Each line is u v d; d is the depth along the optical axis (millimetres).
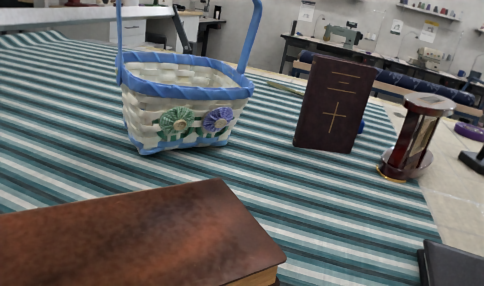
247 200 376
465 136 795
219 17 4646
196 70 519
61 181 341
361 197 423
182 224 263
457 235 373
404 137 465
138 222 254
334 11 4307
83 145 422
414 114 443
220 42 4954
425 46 4137
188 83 520
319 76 480
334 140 533
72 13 604
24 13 498
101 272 201
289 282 271
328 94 494
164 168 408
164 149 429
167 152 447
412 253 329
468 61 4036
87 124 483
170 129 397
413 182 490
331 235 340
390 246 336
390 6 4064
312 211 376
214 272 222
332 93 494
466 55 4014
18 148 383
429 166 521
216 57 5074
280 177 437
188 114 392
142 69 469
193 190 310
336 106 505
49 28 2361
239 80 471
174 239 245
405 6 3880
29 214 234
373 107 880
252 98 748
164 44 1243
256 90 818
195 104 386
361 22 4264
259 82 900
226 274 222
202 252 238
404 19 4078
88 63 814
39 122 460
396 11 4067
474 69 4052
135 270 209
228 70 500
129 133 435
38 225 226
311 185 431
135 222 254
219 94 390
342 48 3942
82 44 1043
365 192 437
